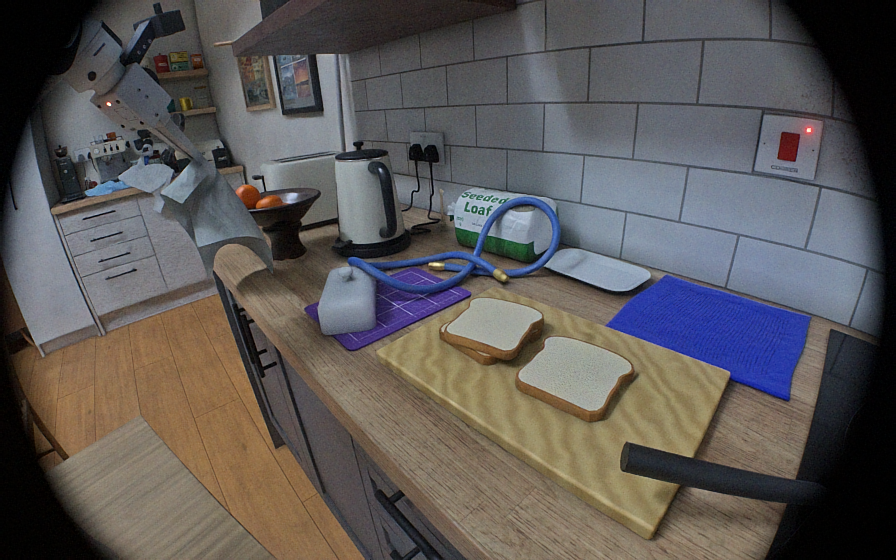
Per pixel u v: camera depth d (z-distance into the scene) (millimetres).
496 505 318
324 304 558
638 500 290
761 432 354
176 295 2677
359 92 1275
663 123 623
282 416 1197
